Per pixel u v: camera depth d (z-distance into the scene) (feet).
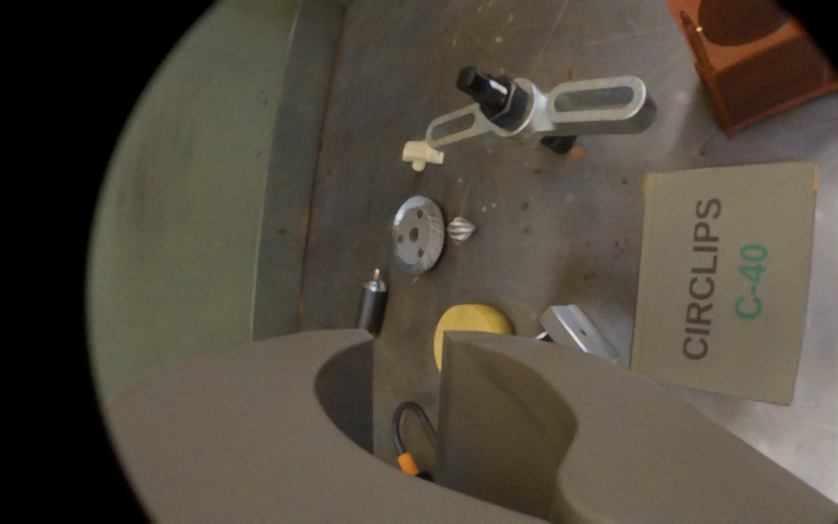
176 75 1.244
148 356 1.407
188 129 1.353
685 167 0.637
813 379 0.503
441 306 1.078
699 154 0.621
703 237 0.491
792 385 0.420
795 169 0.411
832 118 0.476
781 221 0.426
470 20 1.021
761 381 0.443
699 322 0.495
